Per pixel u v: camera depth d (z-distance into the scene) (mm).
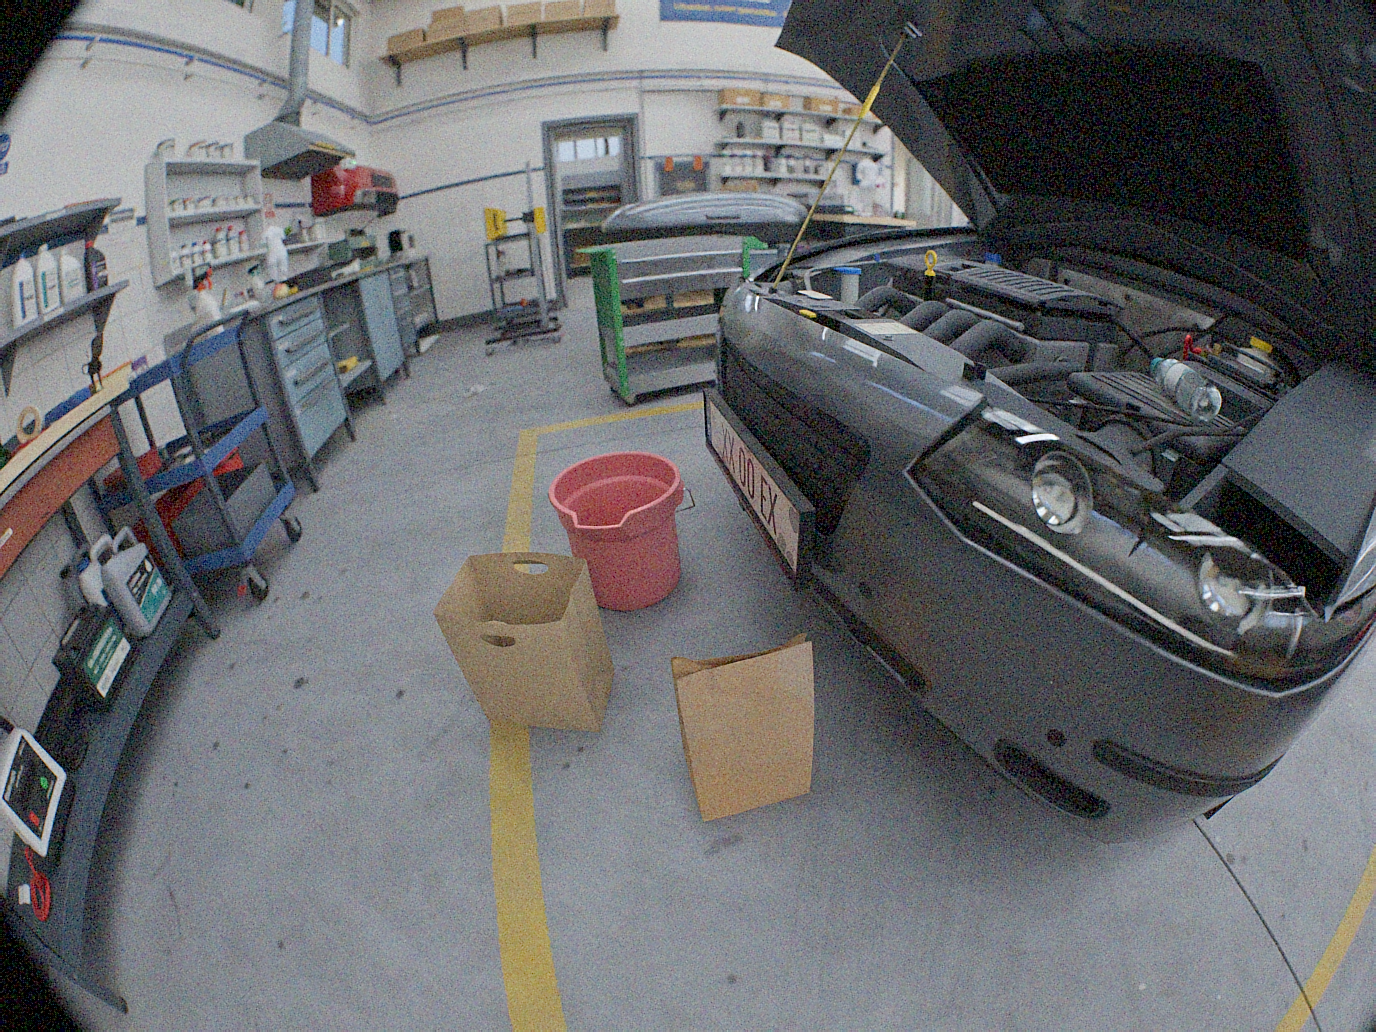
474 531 1616
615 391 2681
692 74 4104
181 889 440
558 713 950
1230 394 544
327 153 2062
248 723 881
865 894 685
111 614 659
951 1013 480
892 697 1037
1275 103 267
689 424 2284
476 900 658
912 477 558
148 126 676
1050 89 724
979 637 509
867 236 1548
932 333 909
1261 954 308
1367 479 265
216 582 1353
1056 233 1235
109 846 389
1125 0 357
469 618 954
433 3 2797
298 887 581
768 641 1196
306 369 1865
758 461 831
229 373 1527
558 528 1619
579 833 793
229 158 1355
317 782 796
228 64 1046
